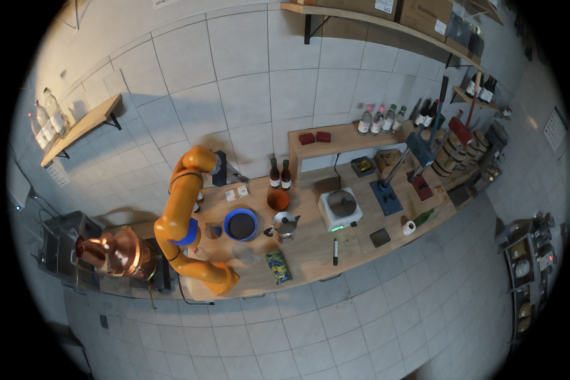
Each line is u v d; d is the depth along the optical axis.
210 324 1.265
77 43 0.175
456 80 0.827
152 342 0.987
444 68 0.742
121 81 0.438
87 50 0.239
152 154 0.777
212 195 1.070
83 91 0.350
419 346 1.020
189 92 0.618
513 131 1.281
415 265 1.597
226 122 0.796
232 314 1.354
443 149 1.149
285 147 1.027
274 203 1.045
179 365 0.901
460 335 0.916
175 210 0.421
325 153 0.844
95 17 0.160
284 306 1.431
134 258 0.727
